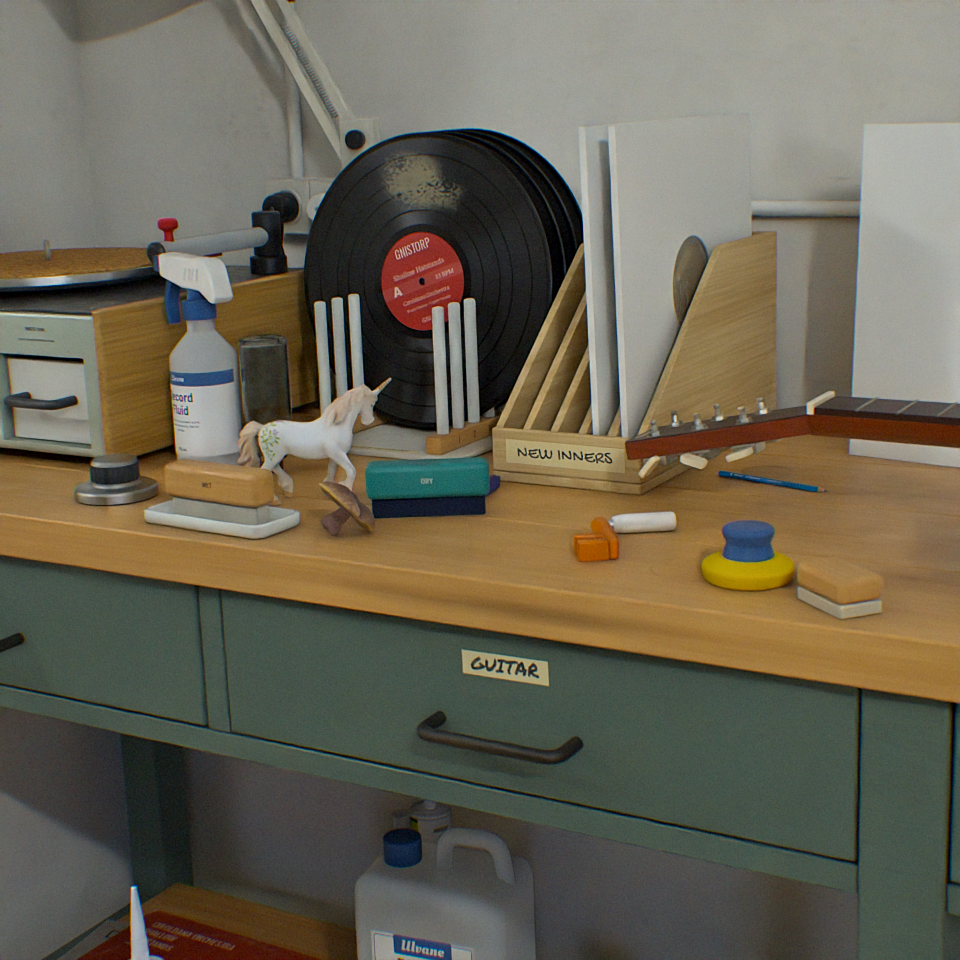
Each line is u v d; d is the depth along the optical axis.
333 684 1.345
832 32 1.650
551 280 1.622
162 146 2.115
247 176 2.057
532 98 1.834
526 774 1.267
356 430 1.726
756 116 1.709
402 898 1.747
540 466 1.497
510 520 1.388
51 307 1.628
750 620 1.122
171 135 2.104
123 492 1.488
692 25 1.722
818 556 1.254
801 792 1.150
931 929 1.120
